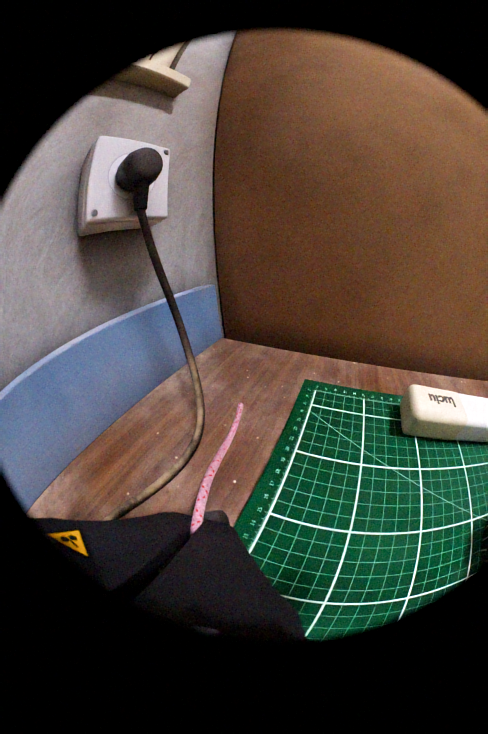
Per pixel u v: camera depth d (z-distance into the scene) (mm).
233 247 245
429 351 199
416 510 54
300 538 56
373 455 102
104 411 108
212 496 81
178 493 78
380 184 140
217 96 106
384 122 87
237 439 126
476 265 124
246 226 224
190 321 216
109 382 117
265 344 300
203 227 223
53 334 70
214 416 146
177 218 176
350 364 216
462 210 104
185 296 200
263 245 229
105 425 107
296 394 173
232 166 185
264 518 69
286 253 223
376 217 162
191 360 140
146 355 158
